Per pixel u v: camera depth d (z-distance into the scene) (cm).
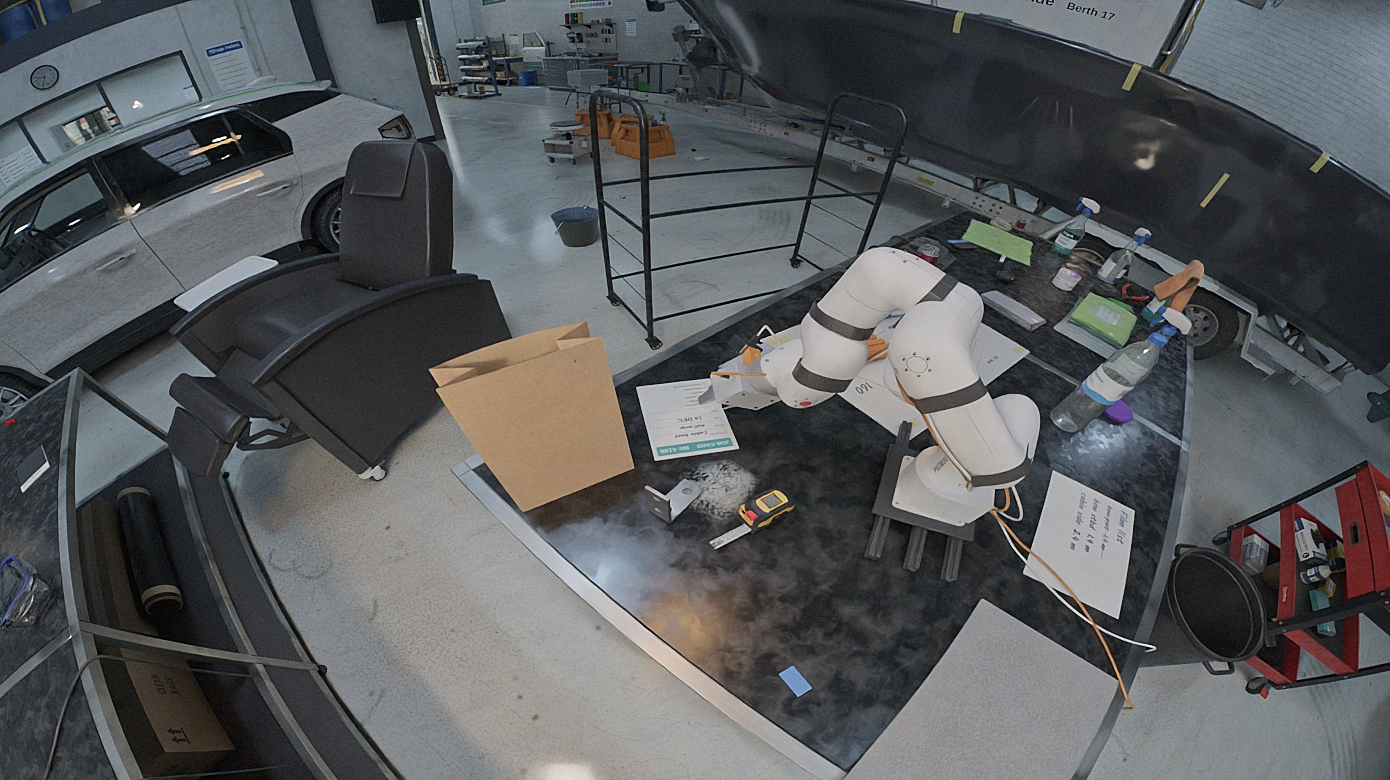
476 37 856.2
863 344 55.3
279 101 160.2
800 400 64.0
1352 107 186.5
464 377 47.6
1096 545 72.0
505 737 104.8
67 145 306.0
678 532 70.3
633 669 122.3
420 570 136.0
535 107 667.6
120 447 150.6
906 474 72.5
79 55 135.9
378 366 135.8
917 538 69.5
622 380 91.6
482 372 52.8
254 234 195.1
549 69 782.7
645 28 653.8
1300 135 248.9
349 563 133.9
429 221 131.8
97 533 84.2
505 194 350.4
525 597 134.2
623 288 251.5
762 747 109.0
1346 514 94.2
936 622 62.2
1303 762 86.9
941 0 193.4
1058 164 225.1
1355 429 237.6
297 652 104.4
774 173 420.4
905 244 147.6
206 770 60.8
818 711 53.1
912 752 49.0
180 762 53.5
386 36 351.2
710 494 75.3
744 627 60.8
